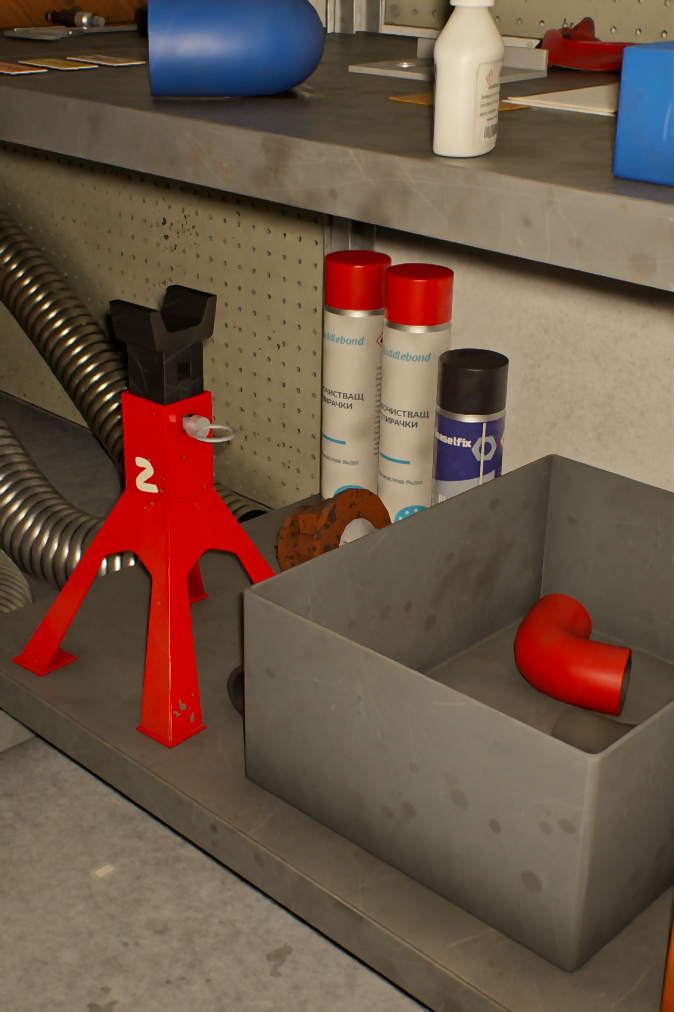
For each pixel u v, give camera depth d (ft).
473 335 4.831
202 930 3.507
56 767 4.149
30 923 3.518
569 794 2.644
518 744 2.701
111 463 6.380
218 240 5.244
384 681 2.925
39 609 4.173
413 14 4.292
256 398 5.345
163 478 3.584
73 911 3.563
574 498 3.991
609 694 3.564
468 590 3.878
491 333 4.771
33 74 3.229
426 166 2.241
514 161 2.262
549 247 2.113
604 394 4.505
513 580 4.042
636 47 2.051
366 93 3.026
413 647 3.758
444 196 2.232
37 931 3.492
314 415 5.539
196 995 3.299
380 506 4.238
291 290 5.033
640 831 2.821
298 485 5.312
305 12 2.869
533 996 2.733
